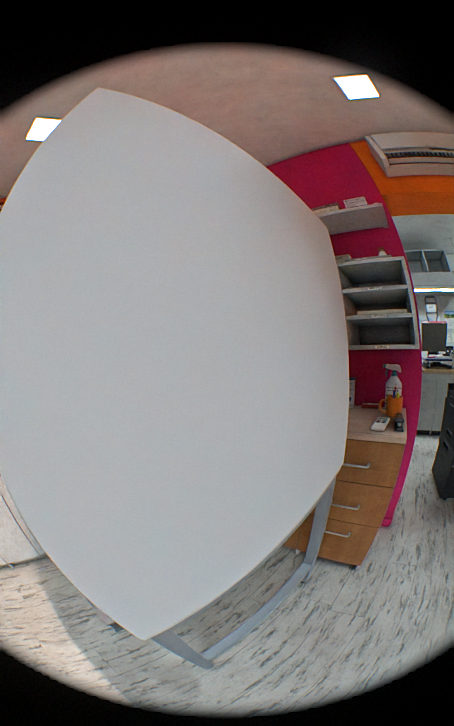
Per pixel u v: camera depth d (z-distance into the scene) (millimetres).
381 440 699
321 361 457
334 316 541
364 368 1123
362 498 749
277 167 1129
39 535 99
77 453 134
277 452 332
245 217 266
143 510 170
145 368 176
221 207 230
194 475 214
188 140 174
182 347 202
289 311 349
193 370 212
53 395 124
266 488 316
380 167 684
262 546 327
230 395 250
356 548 752
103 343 150
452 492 967
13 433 101
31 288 105
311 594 669
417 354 914
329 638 346
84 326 138
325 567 846
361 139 626
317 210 880
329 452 541
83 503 132
